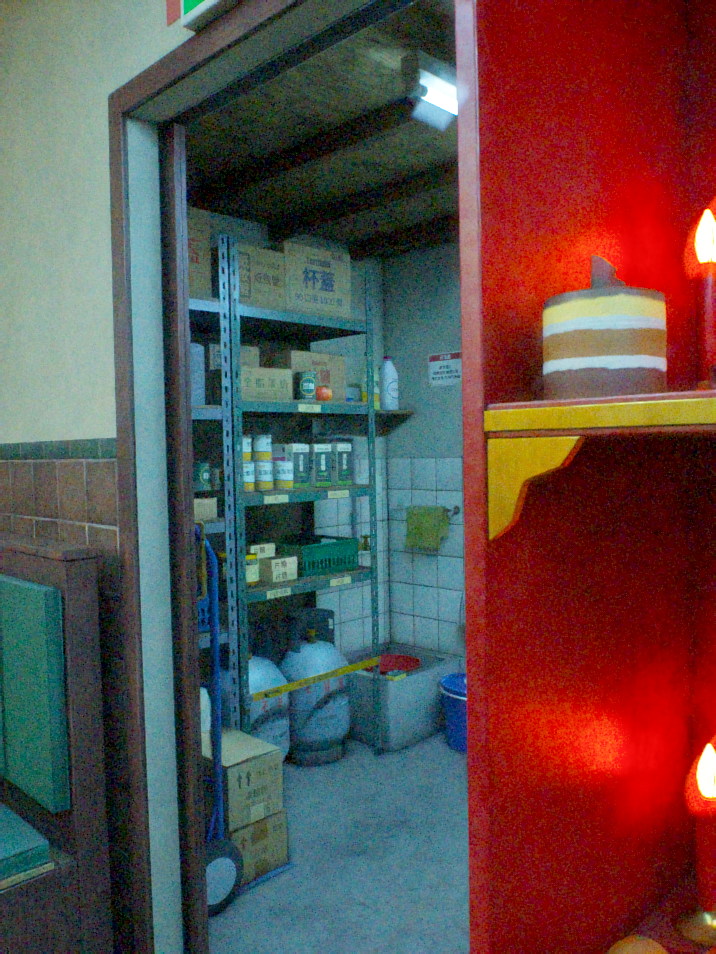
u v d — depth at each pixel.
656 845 0.781
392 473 3.794
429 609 3.663
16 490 2.166
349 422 3.636
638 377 0.519
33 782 1.702
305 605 3.444
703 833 0.729
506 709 0.584
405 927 2.024
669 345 0.787
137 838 1.737
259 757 2.271
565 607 0.644
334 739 3.095
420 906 2.118
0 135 2.157
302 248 2.958
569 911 0.657
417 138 2.384
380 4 1.324
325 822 2.616
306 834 2.536
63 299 1.912
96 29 1.748
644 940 0.601
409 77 1.727
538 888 0.620
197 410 2.549
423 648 3.701
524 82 0.593
